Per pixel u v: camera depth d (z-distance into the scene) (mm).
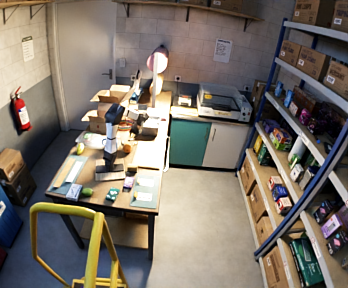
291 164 1522
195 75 2551
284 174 1477
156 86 2034
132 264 1548
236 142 2421
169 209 2122
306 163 1519
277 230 1423
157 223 1955
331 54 1412
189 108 2422
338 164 924
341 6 851
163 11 2092
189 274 1528
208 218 2070
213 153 2524
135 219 1764
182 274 1523
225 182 2558
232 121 2276
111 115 1149
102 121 1597
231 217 2100
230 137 2381
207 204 2232
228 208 2205
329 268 784
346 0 811
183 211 2119
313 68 1195
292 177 1417
